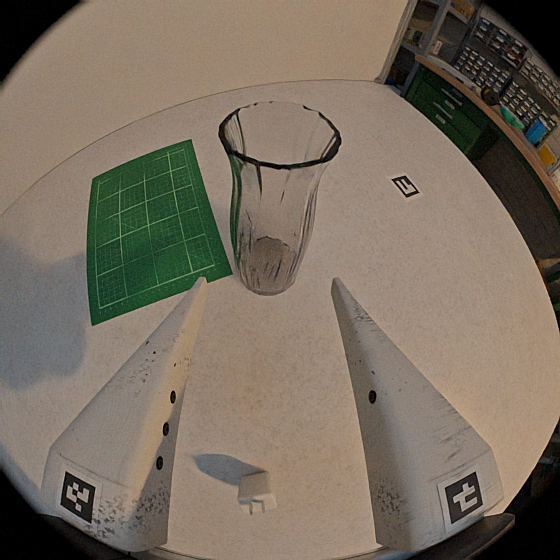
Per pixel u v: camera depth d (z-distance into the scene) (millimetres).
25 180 290
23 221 284
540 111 409
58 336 230
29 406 175
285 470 212
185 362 89
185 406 229
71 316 244
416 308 298
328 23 336
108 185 322
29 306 233
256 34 327
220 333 264
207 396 236
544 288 356
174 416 70
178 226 304
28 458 130
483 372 270
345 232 328
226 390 241
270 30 327
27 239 272
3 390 164
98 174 334
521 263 367
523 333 302
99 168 339
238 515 180
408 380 69
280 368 256
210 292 280
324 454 222
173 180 333
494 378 266
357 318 98
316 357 264
